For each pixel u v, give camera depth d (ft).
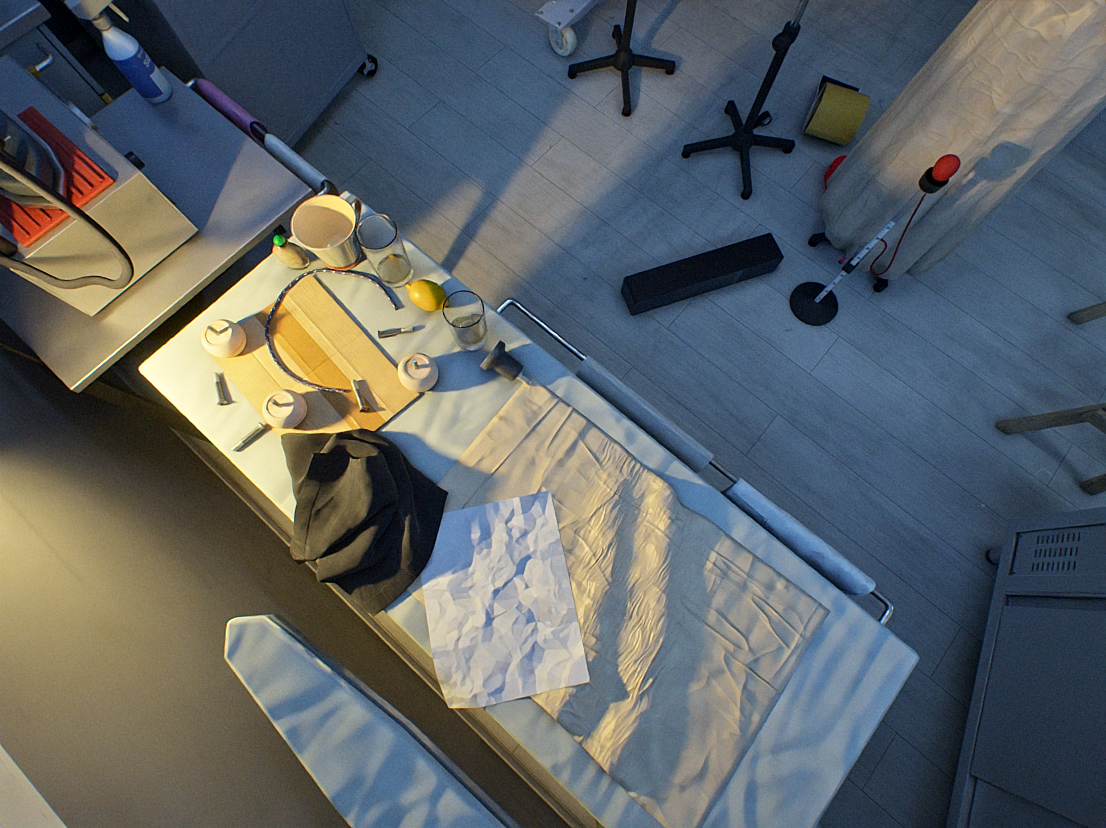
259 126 4.204
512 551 2.755
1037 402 6.203
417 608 2.674
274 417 2.775
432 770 1.925
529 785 4.852
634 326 6.361
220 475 5.560
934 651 5.447
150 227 3.295
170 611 2.874
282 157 3.983
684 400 6.123
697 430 6.029
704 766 2.509
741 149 6.816
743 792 2.485
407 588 2.697
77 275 3.146
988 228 6.833
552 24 6.968
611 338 6.313
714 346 6.312
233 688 2.727
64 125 3.120
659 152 7.050
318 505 2.710
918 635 5.485
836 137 6.878
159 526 3.605
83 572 2.594
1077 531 4.572
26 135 2.884
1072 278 6.660
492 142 7.039
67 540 2.710
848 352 6.326
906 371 6.275
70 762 1.738
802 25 7.702
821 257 6.668
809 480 5.900
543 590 2.705
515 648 2.629
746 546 2.789
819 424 6.077
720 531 2.805
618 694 2.569
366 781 1.910
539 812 4.497
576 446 2.914
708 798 2.474
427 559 2.705
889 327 6.426
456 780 1.945
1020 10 3.991
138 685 2.248
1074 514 4.634
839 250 6.701
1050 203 6.956
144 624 2.615
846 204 5.909
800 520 5.779
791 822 2.456
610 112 7.211
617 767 2.453
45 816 1.544
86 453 3.691
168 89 3.863
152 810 1.816
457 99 7.218
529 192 6.840
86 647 2.205
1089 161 7.151
